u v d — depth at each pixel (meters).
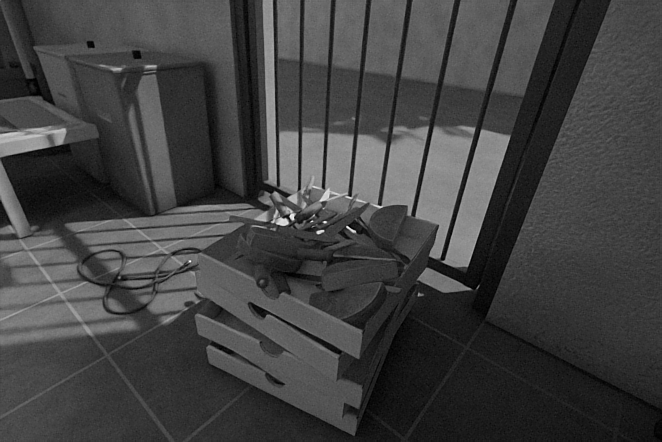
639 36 0.577
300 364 0.629
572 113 0.671
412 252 0.810
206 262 0.688
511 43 3.338
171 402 0.740
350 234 0.788
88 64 1.171
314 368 0.617
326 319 0.565
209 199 1.498
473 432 0.706
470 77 3.677
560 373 0.828
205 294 0.750
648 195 0.642
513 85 3.451
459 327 0.938
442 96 3.396
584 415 0.743
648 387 0.757
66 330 0.890
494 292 0.932
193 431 0.692
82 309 0.952
